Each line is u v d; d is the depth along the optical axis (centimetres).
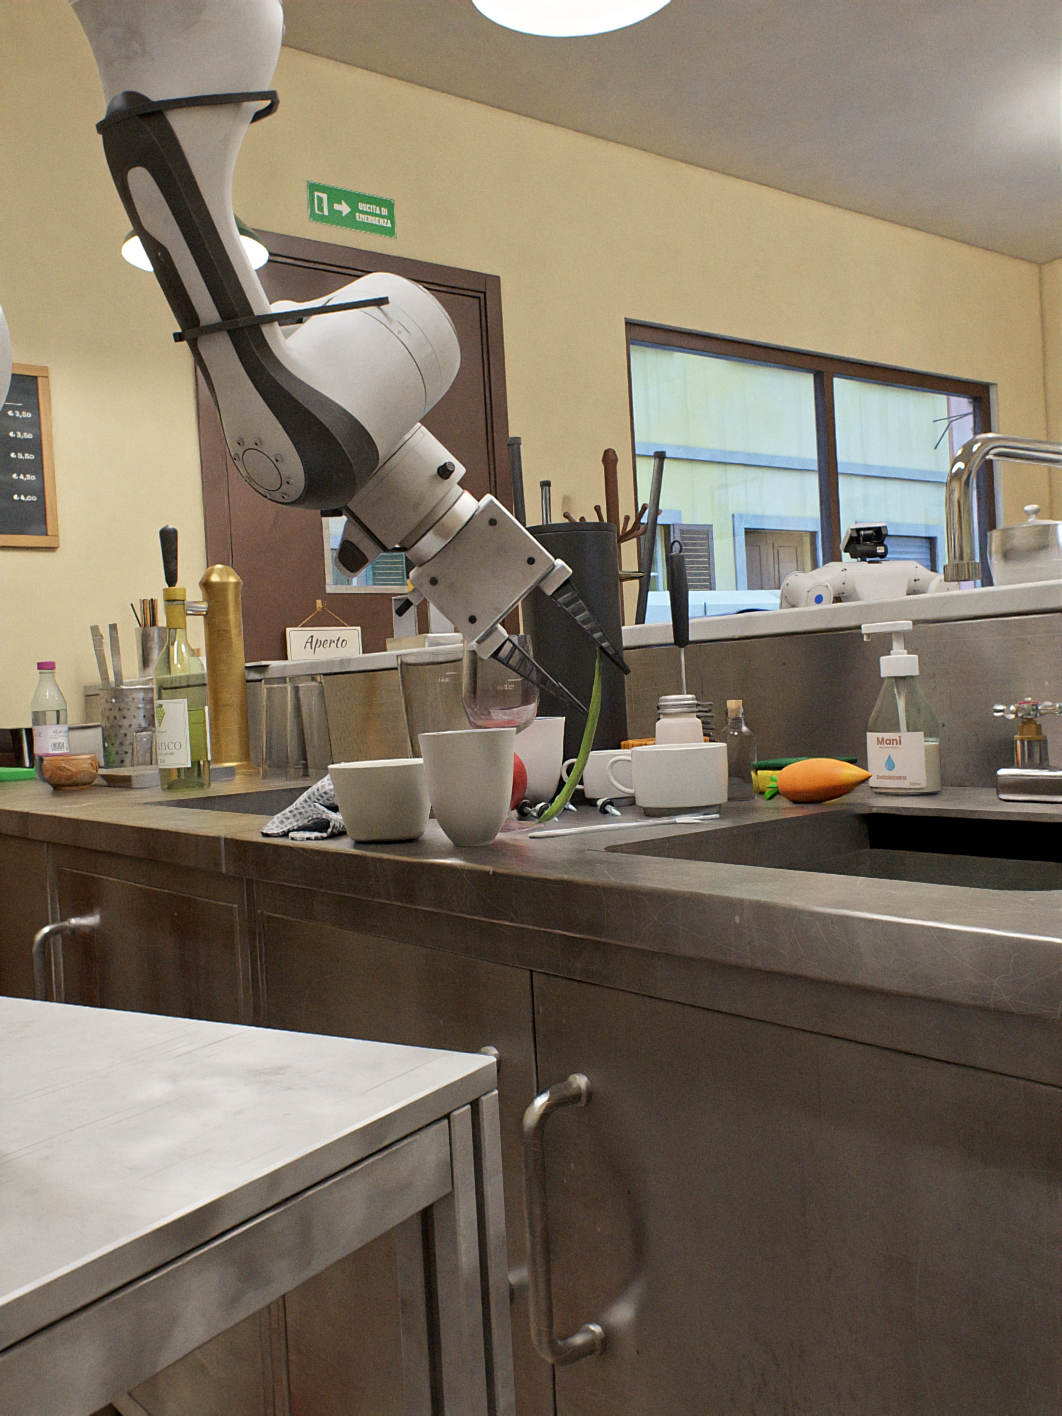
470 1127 62.7
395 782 108.4
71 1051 70.5
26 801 191.3
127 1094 62.0
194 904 137.9
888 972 65.3
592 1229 88.4
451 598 96.4
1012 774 114.8
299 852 113.9
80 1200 48.9
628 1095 84.8
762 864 110.7
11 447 322.5
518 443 244.7
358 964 111.4
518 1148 94.6
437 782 103.4
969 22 382.3
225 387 79.2
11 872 187.3
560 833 108.4
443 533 94.3
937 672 134.2
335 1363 118.3
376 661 220.2
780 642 150.5
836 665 144.3
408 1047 67.4
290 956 121.2
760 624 152.5
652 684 167.7
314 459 79.3
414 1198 59.1
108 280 340.0
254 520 364.0
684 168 472.8
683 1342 81.9
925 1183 67.0
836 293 525.0
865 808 118.5
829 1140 71.8
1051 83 425.7
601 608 139.9
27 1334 41.8
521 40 377.4
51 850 173.3
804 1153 73.3
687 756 117.2
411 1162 59.1
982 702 130.3
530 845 103.0
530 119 428.9
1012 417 602.0
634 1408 85.9
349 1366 116.3
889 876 118.2
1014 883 108.4
